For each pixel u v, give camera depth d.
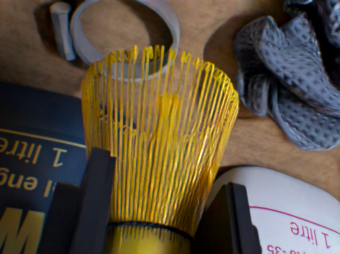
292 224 0.301
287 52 0.223
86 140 0.160
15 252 0.194
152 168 0.158
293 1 0.212
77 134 0.247
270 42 0.219
